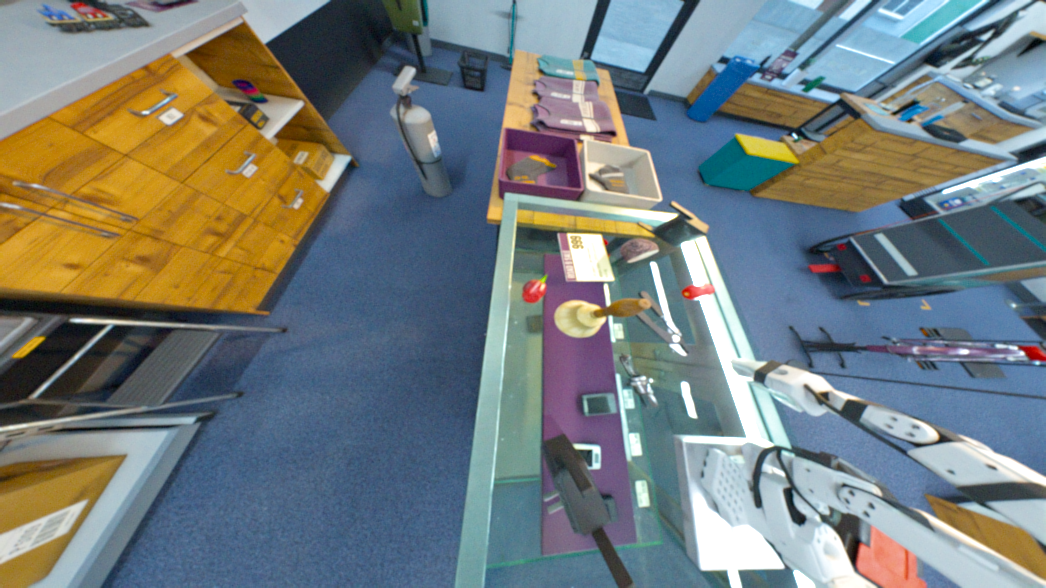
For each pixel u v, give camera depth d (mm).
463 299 1289
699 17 2323
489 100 2297
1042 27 2333
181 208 738
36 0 628
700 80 2868
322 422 939
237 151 871
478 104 2229
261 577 737
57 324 600
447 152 1830
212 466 829
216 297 858
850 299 1867
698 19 2338
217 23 762
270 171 998
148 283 688
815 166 1926
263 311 1085
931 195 2636
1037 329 2127
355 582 766
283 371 994
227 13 784
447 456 960
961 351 974
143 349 945
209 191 803
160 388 731
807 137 2770
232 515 785
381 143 1745
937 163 1863
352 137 1719
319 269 1223
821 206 2479
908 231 1469
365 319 1149
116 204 615
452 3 2269
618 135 980
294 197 1123
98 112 573
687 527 243
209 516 776
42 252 524
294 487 841
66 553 620
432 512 875
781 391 251
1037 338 2087
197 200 774
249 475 835
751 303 1662
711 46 2549
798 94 2828
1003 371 1804
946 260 1334
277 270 1080
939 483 1287
